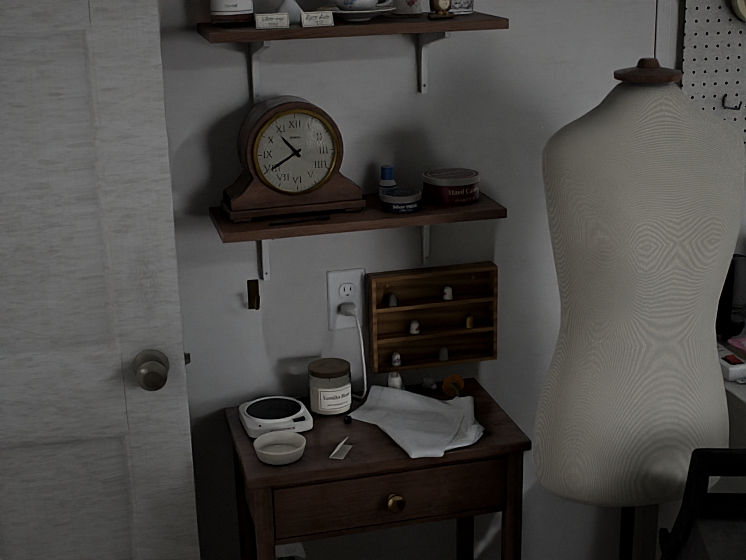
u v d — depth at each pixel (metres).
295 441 2.094
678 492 1.954
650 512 2.640
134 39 1.894
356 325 2.318
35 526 2.107
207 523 2.366
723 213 1.824
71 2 1.856
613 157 1.805
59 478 2.090
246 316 2.258
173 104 2.105
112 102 1.916
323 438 2.135
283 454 2.019
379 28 1.959
